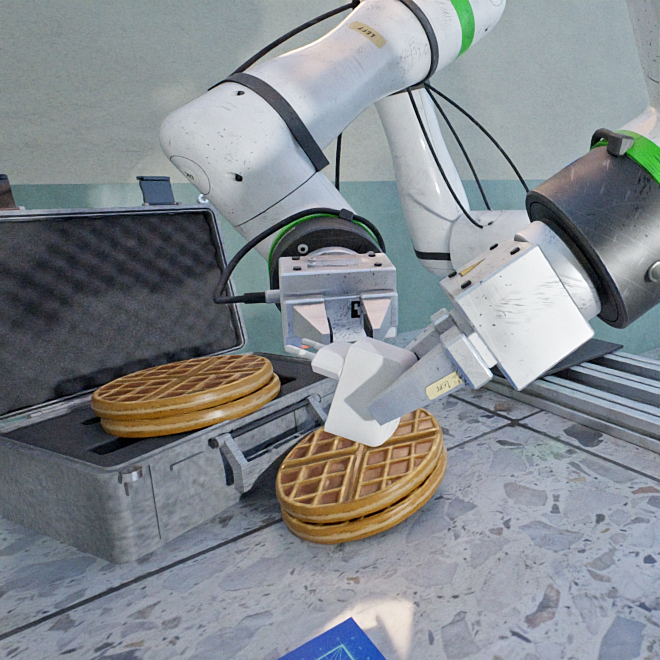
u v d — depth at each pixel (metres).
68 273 0.674
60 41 1.626
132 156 1.769
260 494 0.612
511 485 0.613
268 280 2.093
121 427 0.556
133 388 0.599
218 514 0.575
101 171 1.717
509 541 0.515
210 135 0.485
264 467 0.588
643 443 0.690
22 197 1.596
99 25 1.685
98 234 0.711
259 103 0.514
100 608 0.446
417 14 0.656
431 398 0.274
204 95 0.507
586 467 0.648
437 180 0.962
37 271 0.650
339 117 0.587
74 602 0.454
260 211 0.520
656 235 0.285
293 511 0.523
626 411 0.708
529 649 0.392
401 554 0.501
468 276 0.300
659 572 0.466
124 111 1.745
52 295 0.658
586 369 0.881
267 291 0.427
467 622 0.419
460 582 0.462
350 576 0.474
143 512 0.510
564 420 0.783
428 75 0.710
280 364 0.795
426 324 2.611
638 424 0.691
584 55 3.230
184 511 0.545
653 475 0.625
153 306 0.756
